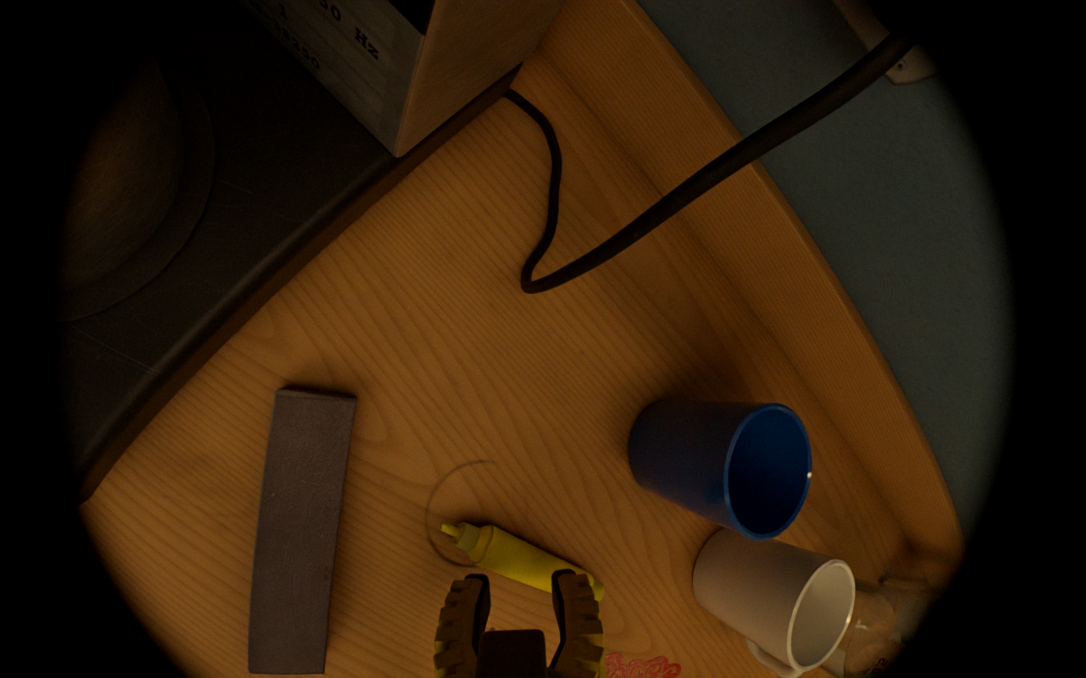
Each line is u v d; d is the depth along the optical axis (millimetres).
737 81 237
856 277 283
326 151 191
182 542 195
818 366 360
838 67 195
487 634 140
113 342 152
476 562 242
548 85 299
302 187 186
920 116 182
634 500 304
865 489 427
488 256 273
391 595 235
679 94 256
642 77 263
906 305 270
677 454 255
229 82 175
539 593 271
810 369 370
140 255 156
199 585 196
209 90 171
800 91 218
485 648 133
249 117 178
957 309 242
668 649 309
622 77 272
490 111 280
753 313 367
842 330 312
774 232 289
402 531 240
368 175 199
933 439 338
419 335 252
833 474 403
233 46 176
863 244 261
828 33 185
